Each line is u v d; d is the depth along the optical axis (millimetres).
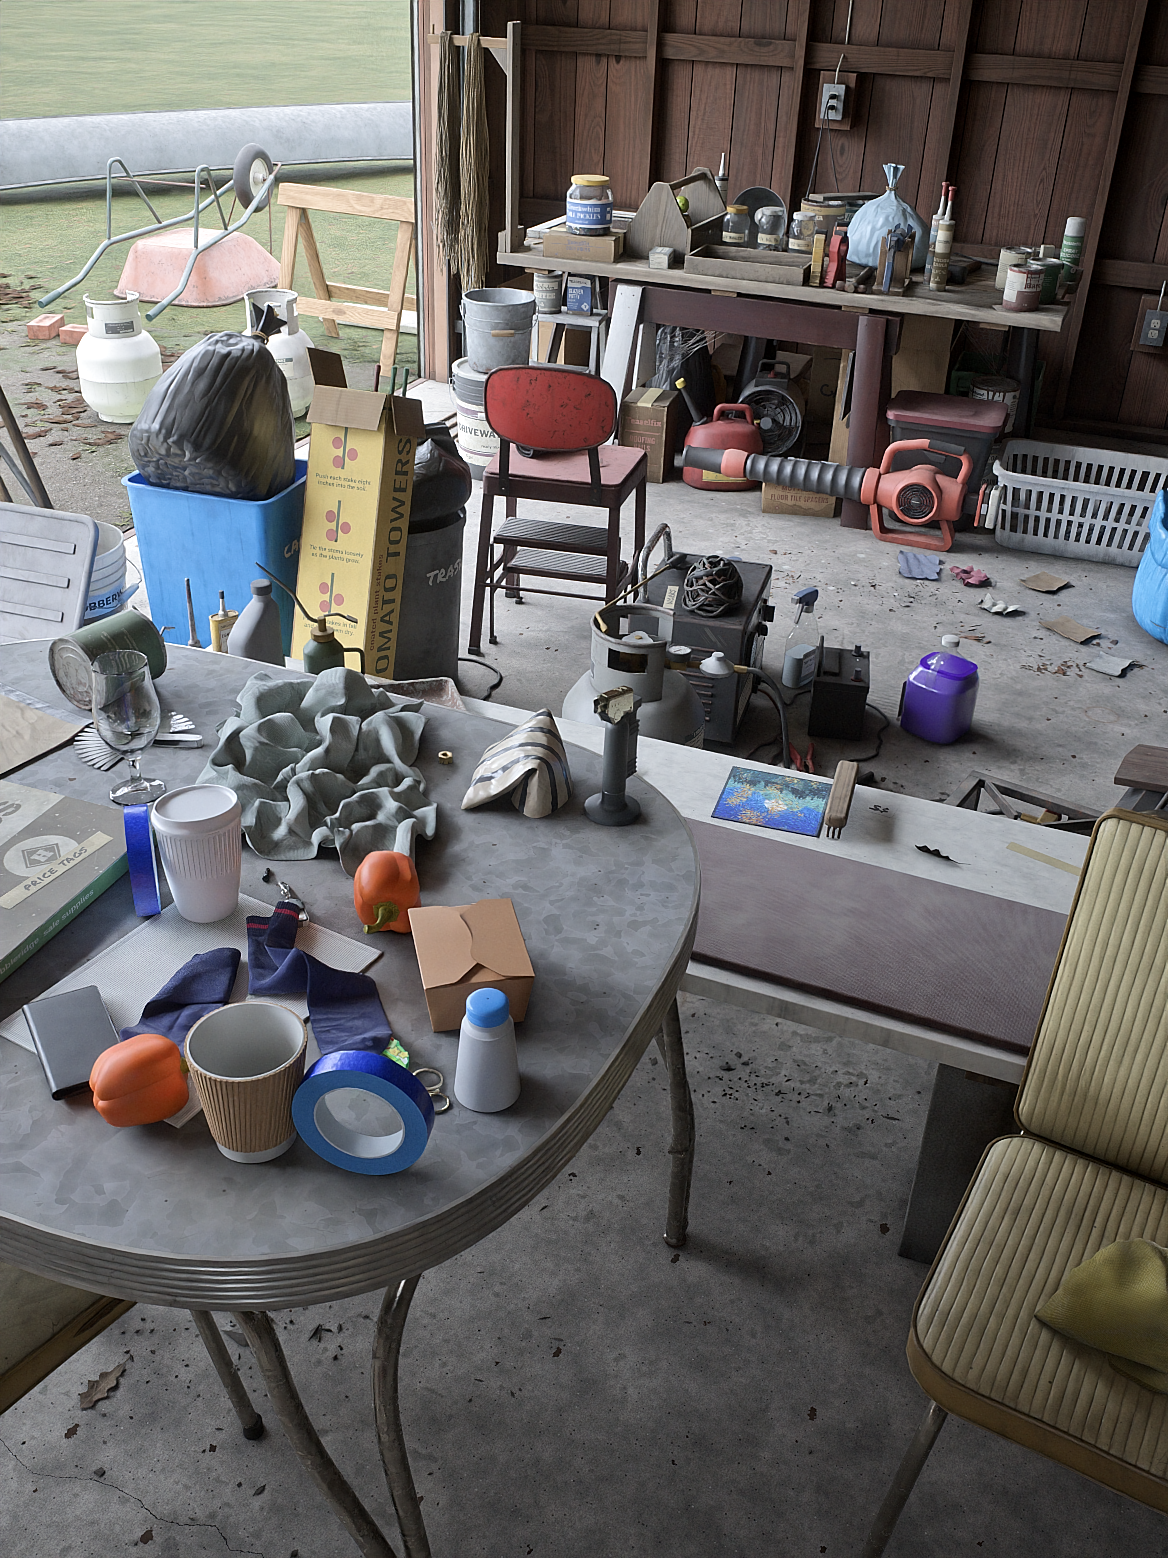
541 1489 1796
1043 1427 1392
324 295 6535
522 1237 2143
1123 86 5148
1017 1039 1861
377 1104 1309
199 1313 1694
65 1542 1715
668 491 4999
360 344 6577
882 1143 2334
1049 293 4483
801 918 2074
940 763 3417
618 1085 1408
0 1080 1318
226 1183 1221
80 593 3276
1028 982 1964
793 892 2130
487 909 1461
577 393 3428
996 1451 1862
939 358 4819
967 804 2807
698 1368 1957
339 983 1425
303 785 1706
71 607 3289
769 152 5802
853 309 4566
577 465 3701
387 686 2637
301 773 1718
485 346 4810
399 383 6037
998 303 4489
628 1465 1829
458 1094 1312
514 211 4860
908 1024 1904
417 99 5552
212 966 1442
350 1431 1857
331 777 1734
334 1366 1940
